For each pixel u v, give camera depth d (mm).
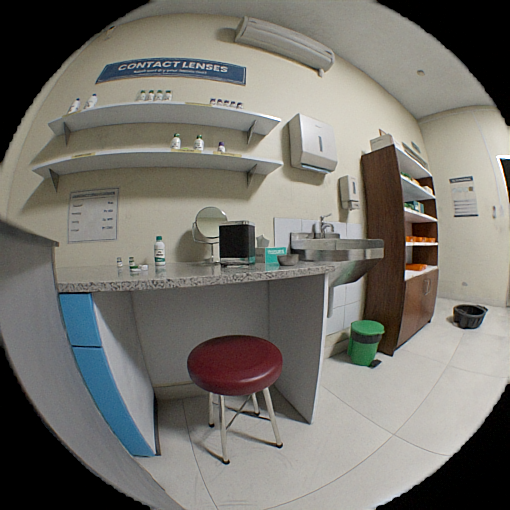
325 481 351
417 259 1739
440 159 2038
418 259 1727
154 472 332
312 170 1170
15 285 59
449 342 1089
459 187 1834
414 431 455
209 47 829
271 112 1054
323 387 989
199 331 921
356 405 783
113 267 659
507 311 968
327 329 1295
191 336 904
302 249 1028
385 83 1638
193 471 404
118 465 102
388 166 1172
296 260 665
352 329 1209
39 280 136
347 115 1356
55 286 231
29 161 421
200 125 884
